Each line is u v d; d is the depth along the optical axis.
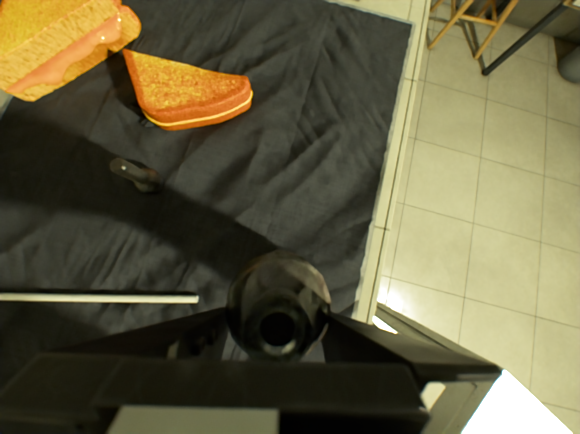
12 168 0.234
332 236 0.237
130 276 0.220
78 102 0.250
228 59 0.268
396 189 0.250
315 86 0.267
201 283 0.223
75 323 0.211
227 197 0.239
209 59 0.267
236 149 0.249
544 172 1.239
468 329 1.073
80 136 0.243
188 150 0.246
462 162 1.226
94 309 0.214
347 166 0.251
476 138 1.256
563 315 1.105
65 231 0.225
